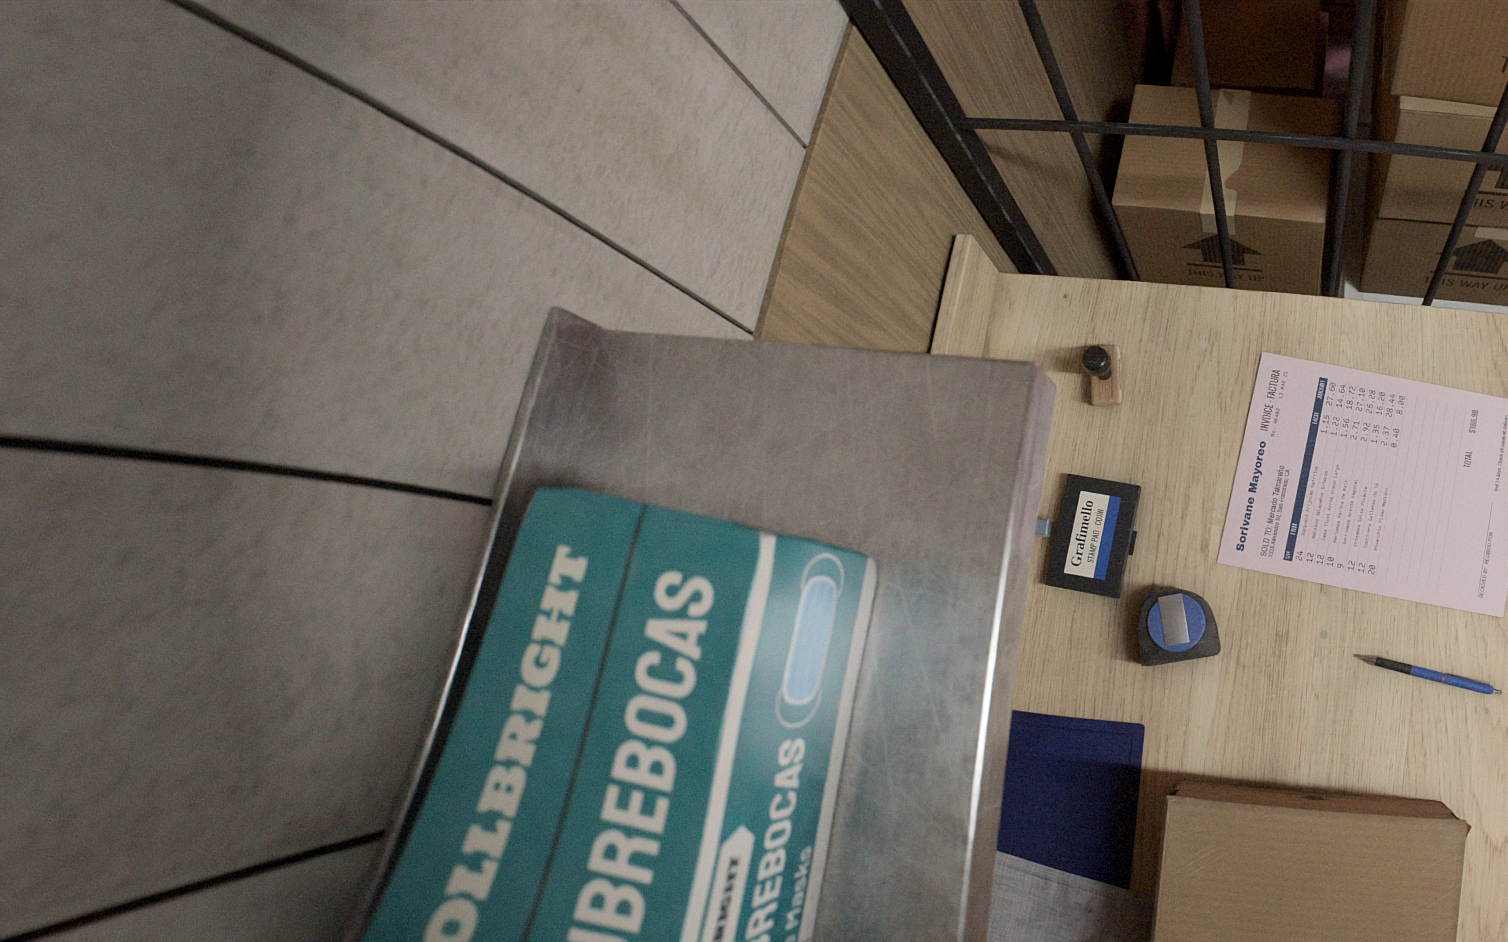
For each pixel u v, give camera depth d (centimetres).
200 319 24.7
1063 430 86.9
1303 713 80.0
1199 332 89.3
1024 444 37.3
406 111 29.3
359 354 28.4
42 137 22.3
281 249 26.2
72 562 23.1
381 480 30.0
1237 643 81.7
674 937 23.9
